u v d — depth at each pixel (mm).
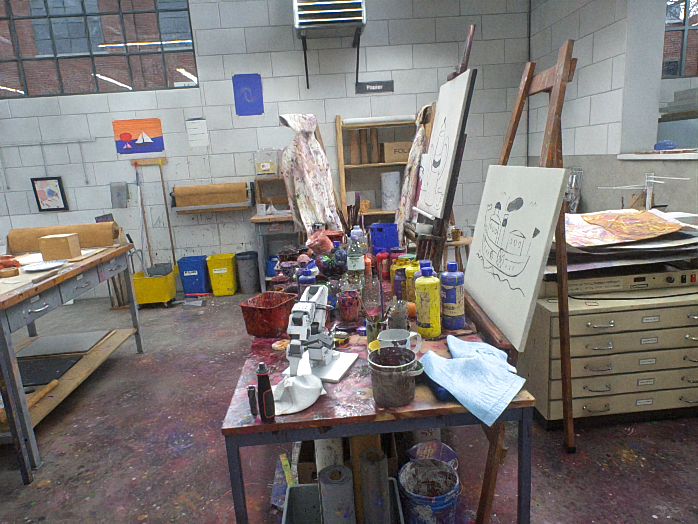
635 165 3481
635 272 2313
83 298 5290
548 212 1474
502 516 1780
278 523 1820
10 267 2770
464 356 1347
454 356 1418
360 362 1477
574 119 4254
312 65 4919
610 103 3718
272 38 4839
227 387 2968
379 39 4906
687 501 1792
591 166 4045
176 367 3321
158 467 2214
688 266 2337
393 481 1691
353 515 1472
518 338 1547
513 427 2340
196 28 4774
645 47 3496
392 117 4771
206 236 5229
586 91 4033
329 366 1436
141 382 3121
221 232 5230
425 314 1618
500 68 5046
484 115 5140
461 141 2511
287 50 4874
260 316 1713
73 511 1961
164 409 2748
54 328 4365
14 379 2161
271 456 2239
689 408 2309
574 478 1955
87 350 3143
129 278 3499
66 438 2512
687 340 2172
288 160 3696
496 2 4902
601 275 2301
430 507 1615
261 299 1871
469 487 1944
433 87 5044
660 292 2256
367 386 1319
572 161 4342
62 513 1953
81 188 5035
